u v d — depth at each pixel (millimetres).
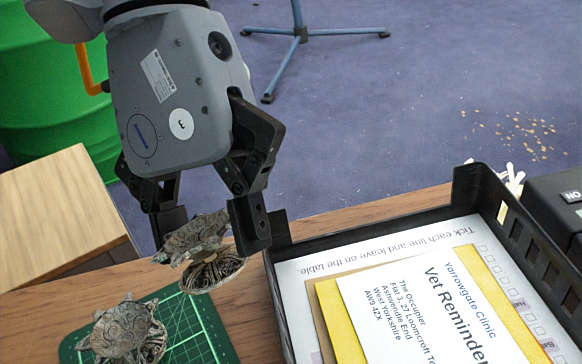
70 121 1638
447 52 2277
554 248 377
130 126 340
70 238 773
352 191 1668
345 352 376
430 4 2671
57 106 1598
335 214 509
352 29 2405
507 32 2343
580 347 372
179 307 443
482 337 371
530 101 1925
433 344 371
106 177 1826
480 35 2355
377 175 1713
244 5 2967
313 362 386
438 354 365
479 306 390
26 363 424
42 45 1476
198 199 1729
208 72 303
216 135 304
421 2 2703
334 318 399
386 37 2458
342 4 2812
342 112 2022
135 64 324
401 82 2137
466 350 365
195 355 406
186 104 309
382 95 2080
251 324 424
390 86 2124
